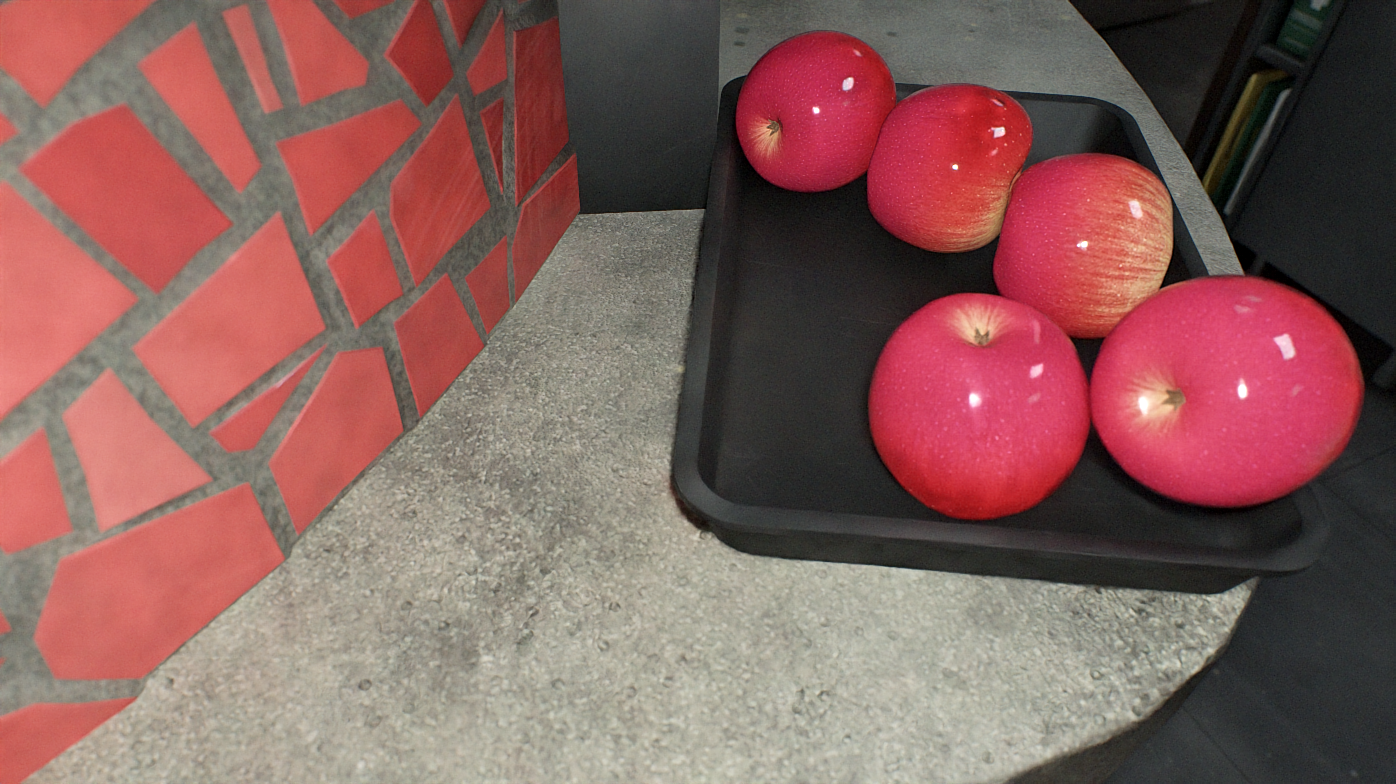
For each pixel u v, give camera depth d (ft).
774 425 1.380
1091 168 1.379
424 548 1.226
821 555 1.197
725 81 2.128
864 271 1.640
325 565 1.203
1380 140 6.126
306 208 1.061
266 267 1.030
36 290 0.836
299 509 1.195
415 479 1.305
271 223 1.021
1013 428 1.123
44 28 0.794
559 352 1.492
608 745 1.052
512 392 1.427
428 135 1.220
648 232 1.721
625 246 1.690
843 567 1.227
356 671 1.103
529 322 1.539
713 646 1.141
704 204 1.772
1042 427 1.129
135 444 0.958
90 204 0.855
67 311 0.864
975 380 1.127
